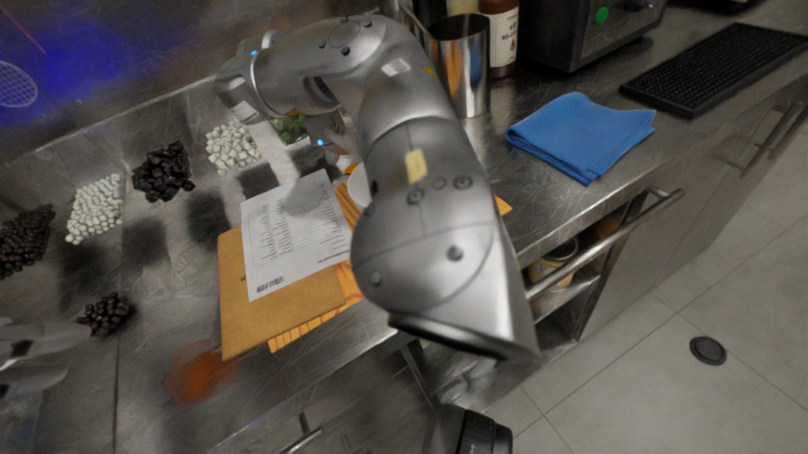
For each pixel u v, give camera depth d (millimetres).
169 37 614
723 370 1058
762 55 542
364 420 586
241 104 321
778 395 994
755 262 1250
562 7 551
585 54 588
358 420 572
